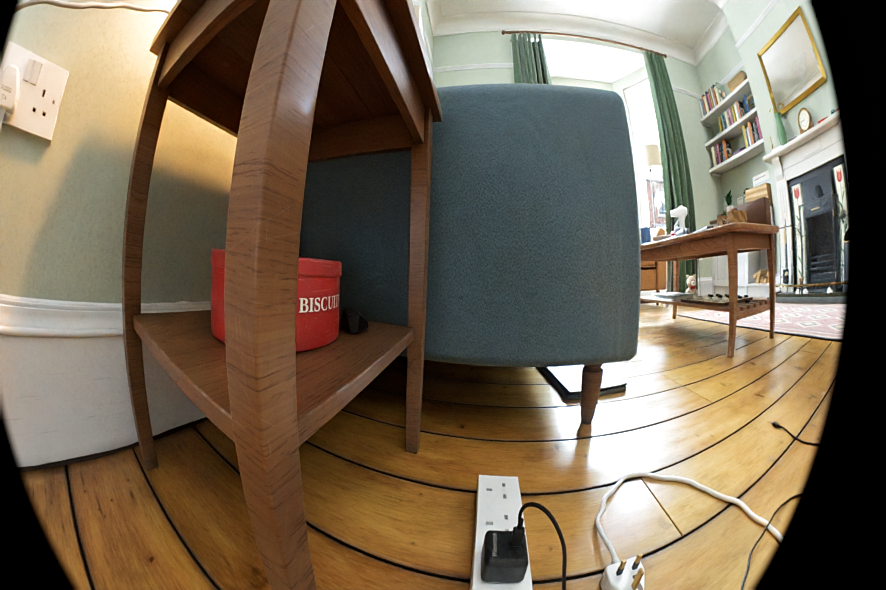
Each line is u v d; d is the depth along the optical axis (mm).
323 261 290
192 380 135
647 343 835
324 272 291
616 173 413
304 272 264
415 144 456
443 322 488
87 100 128
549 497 269
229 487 231
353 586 159
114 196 204
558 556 171
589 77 2948
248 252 98
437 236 508
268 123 101
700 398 314
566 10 2321
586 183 432
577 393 549
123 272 186
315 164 610
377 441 436
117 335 190
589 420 423
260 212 98
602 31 2321
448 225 503
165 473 182
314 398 167
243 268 98
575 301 420
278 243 109
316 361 240
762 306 324
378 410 554
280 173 109
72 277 123
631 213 397
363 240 552
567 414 486
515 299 455
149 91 205
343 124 516
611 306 396
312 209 599
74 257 128
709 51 1463
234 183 105
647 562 99
